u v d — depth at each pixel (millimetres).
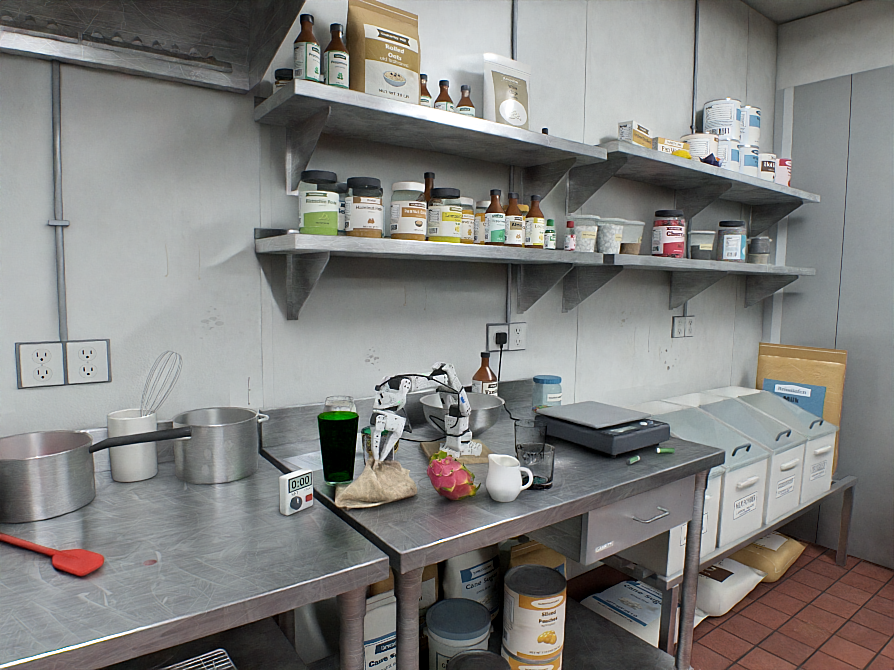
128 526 995
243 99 1410
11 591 767
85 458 1075
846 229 2756
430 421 1614
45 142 1176
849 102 2706
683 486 1487
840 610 2306
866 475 2730
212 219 1396
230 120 1397
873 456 2702
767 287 2886
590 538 1275
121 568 848
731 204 2816
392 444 1185
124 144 1266
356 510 1098
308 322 1569
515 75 1809
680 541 1776
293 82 1206
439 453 1133
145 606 750
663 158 1953
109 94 1237
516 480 1144
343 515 1100
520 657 1388
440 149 1716
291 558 900
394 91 1486
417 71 1534
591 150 1763
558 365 2173
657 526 1432
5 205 1145
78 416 1262
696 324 2719
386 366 1729
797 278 2764
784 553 2564
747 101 2824
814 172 2860
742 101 2801
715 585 2259
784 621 2239
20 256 1170
